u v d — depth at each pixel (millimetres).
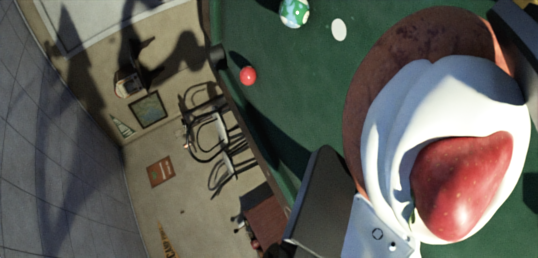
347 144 68
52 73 1207
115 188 2051
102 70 1689
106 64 1681
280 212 2342
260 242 2157
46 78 1094
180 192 2572
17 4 627
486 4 111
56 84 1262
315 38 372
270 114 691
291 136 611
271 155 744
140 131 2726
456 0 140
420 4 181
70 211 1024
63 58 1271
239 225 2394
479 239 171
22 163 635
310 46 394
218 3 712
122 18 1493
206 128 3043
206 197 2608
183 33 2068
